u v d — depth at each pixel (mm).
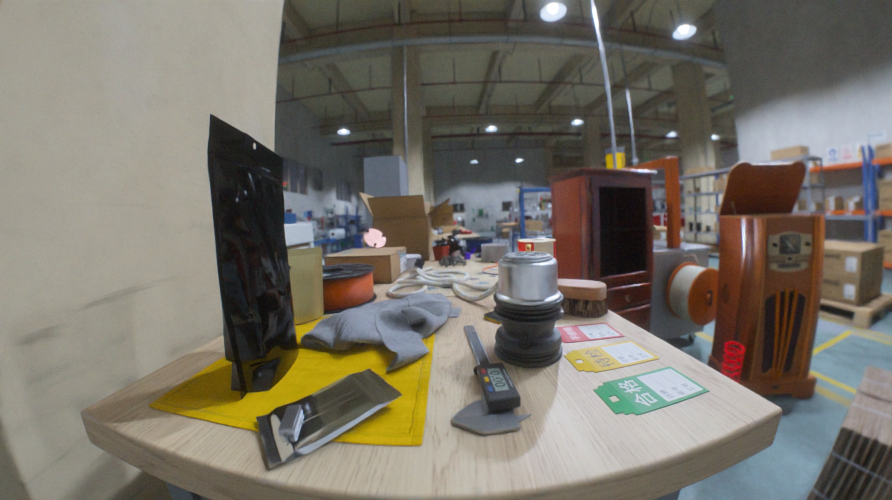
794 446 648
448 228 3282
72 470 172
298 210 11604
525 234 5248
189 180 472
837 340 1123
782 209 1155
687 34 4350
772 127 4306
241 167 263
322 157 14234
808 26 2900
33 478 116
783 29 3488
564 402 228
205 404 215
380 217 1163
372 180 3144
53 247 208
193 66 457
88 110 251
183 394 223
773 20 3663
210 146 210
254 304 253
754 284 1054
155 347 366
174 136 428
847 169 2671
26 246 170
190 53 443
